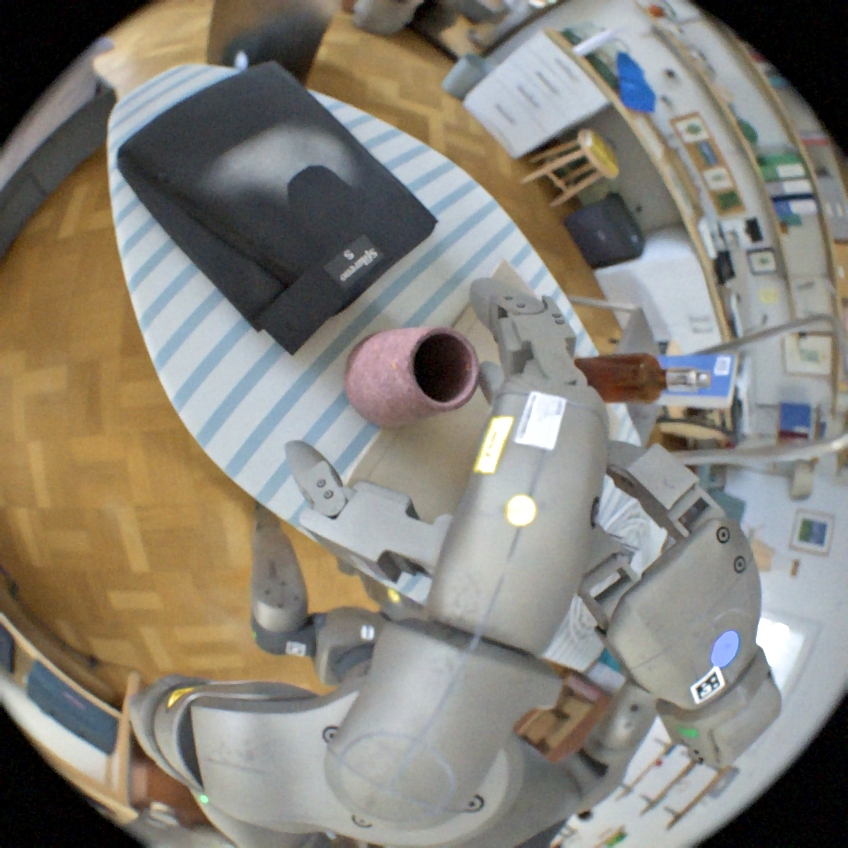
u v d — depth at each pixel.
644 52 0.551
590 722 1.529
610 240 1.456
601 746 0.185
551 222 1.552
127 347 0.770
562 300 0.336
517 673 0.057
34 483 0.580
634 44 0.539
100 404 0.735
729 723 0.053
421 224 0.229
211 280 0.179
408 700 0.054
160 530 0.859
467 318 0.278
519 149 1.300
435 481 0.277
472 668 0.057
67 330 0.632
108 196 0.608
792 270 0.885
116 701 0.652
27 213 0.337
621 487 0.166
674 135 0.878
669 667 0.083
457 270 0.272
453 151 1.240
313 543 1.120
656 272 1.365
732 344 0.510
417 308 0.258
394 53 1.012
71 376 0.664
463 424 0.285
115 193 0.131
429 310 0.263
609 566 0.127
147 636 0.803
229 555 0.979
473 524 0.078
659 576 0.104
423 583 0.282
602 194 1.516
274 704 0.061
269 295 0.191
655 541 0.530
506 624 0.066
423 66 1.101
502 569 0.071
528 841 0.092
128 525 0.798
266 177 0.170
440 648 0.062
